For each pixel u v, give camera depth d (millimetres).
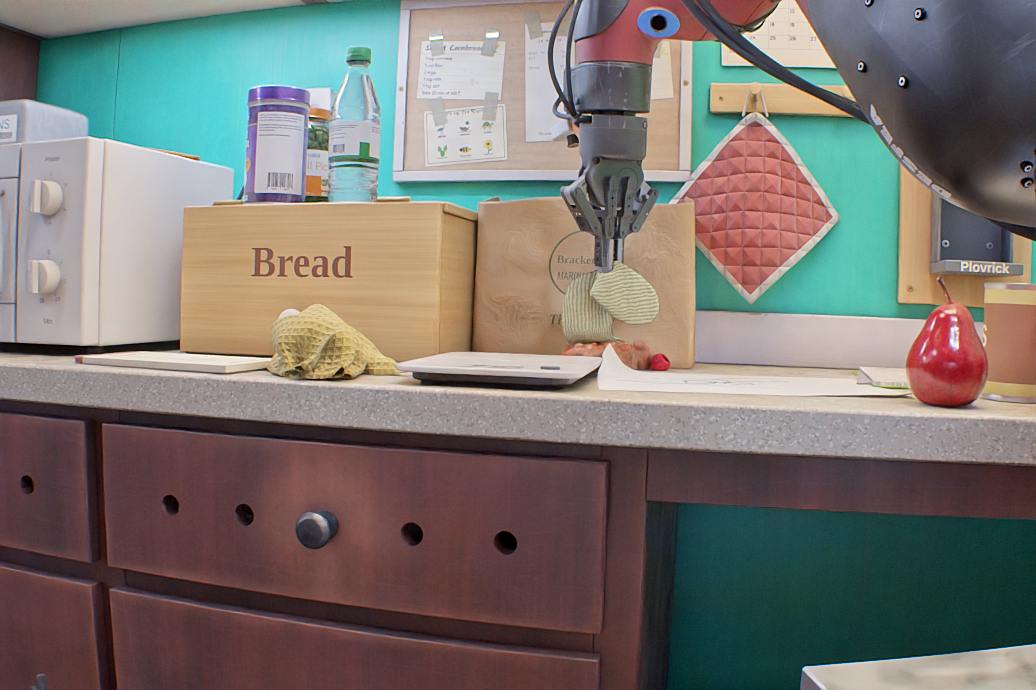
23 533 922
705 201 1188
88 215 998
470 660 812
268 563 852
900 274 1153
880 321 1166
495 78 1266
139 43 1405
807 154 1189
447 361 874
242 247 1077
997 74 307
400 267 1034
